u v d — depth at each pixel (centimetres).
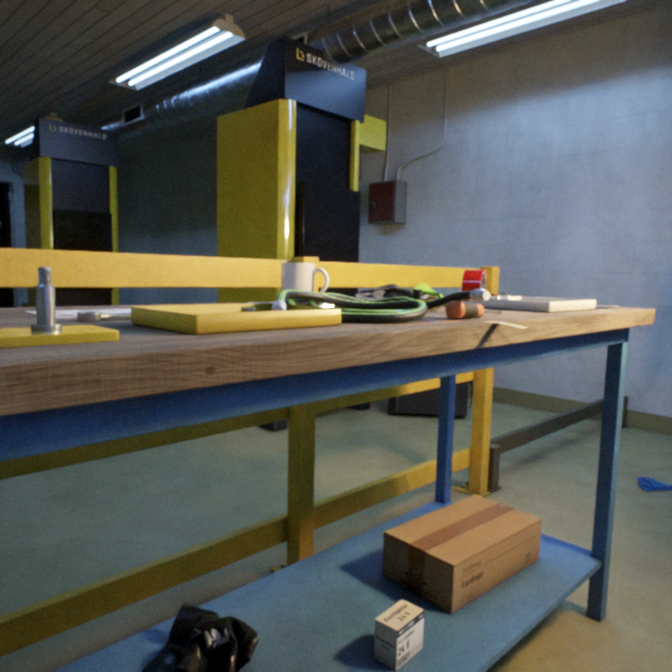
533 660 141.8
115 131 554.9
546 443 329.9
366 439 329.8
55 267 121.0
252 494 244.1
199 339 59.7
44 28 395.8
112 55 443.2
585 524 221.6
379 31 313.7
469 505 162.8
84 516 218.6
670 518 228.9
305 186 337.8
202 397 60.0
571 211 391.0
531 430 289.3
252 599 134.3
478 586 136.6
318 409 180.6
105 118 629.0
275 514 224.4
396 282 201.8
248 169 355.9
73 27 393.2
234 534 163.1
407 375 84.7
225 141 370.2
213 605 131.5
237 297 372.4
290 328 73.3
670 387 354.2
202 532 207.5
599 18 361.7
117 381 48.1
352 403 191.6
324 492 248.2
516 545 147.0
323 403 181.9
